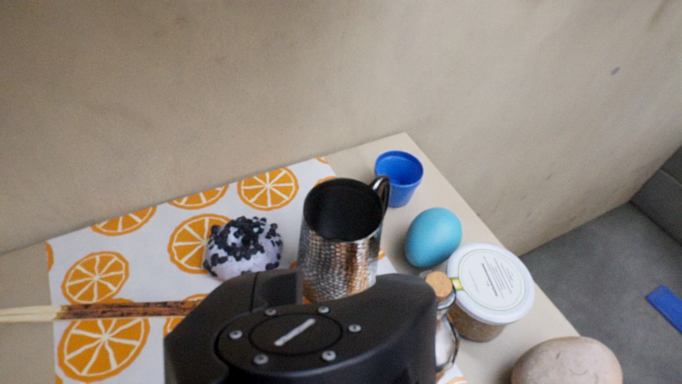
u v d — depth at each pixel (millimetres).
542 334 426
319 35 437
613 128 1068
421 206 527
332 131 554
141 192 471
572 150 1037
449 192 548
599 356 353
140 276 428
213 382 89
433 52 540
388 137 611
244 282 157
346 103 529
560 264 1543
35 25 310
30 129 362
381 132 608
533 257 1554
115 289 416
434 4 483
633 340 1367
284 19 404
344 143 584
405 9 468
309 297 420
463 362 400
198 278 432
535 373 349
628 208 1769
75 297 407
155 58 371
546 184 1124
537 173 1033
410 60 530
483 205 1011
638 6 705
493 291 381
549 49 668
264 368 94
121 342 382
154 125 418
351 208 426
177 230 469
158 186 476
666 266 1582
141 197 476
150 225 470
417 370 127
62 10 312
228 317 123
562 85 774
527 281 391
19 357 367
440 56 553
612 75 845
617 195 1630
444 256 437
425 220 443
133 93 384
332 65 474
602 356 354
